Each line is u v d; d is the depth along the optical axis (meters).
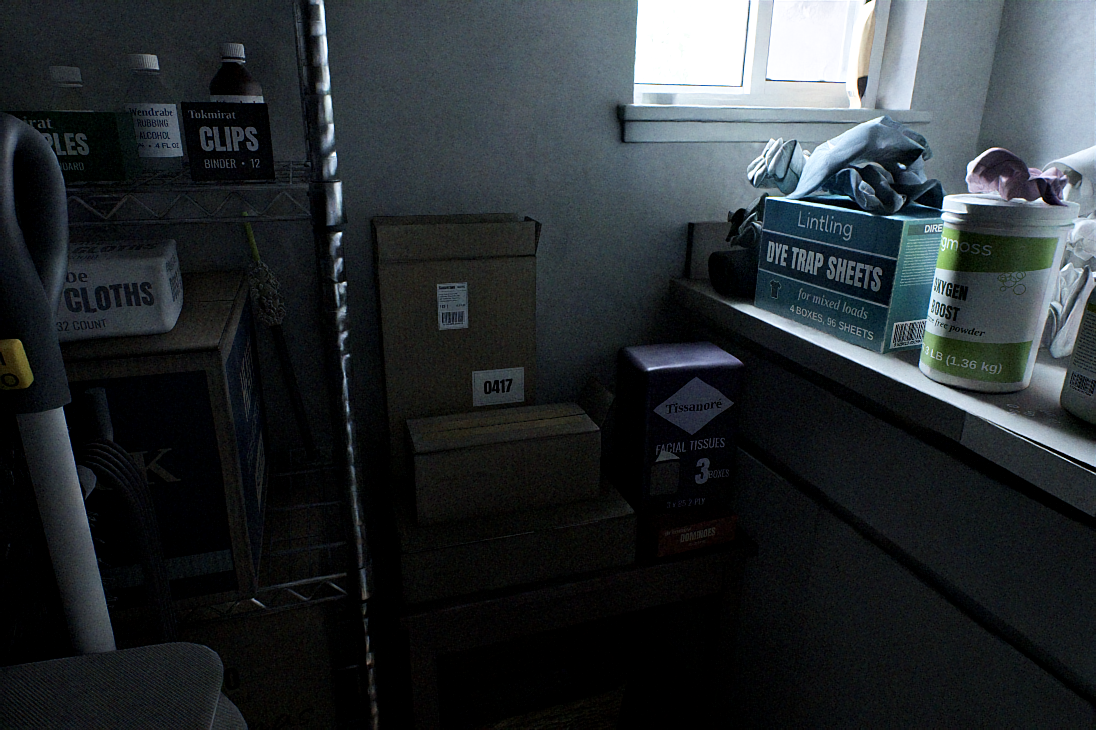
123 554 0.709
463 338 1.017
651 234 1.238
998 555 0.728
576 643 1.339
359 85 1.016
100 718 0.431
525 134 1.114
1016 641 0.741
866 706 0.935
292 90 0.990
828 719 1.013
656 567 1.002
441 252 0.968
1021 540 0.702
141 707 0.439
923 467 0.809
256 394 0.954
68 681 0.458
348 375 0.750
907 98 1.333
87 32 0.896
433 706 0.965
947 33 1.306
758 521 1.132
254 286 1.016
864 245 0.881
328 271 0.710
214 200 1.001
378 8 0.993
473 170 1.105
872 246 0.870
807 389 0.988
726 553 1.038
